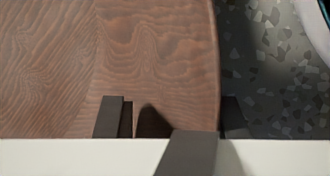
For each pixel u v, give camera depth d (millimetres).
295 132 196
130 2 180
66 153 95
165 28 167
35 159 93
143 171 88
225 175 87
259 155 95
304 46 188
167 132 171
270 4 187
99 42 197
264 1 187
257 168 90
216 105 144
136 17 179
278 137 197
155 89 176
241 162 92
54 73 203
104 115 157
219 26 191
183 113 163
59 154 94
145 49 178
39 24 199
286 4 186
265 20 188
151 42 175
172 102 168
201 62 149
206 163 85
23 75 205
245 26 190
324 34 167
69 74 202
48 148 97
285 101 194
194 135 100
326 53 169
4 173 88
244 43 191
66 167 89
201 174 80
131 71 186
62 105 205
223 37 192
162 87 173
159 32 170
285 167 90
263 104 195
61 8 197
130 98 187
